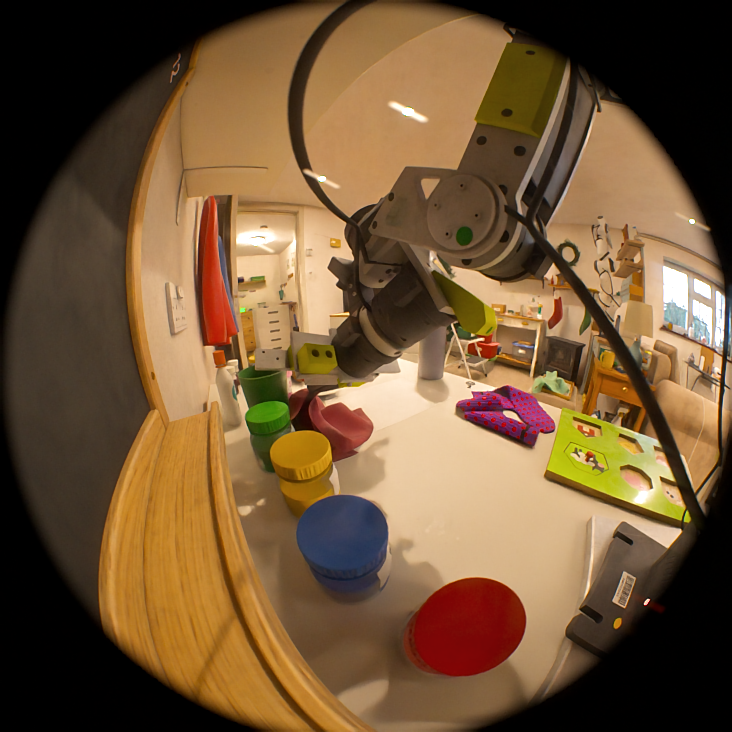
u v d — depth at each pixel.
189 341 0.424
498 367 2.803
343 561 0.083
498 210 0.070
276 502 0.192
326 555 0.085
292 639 0.068
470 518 0.166
